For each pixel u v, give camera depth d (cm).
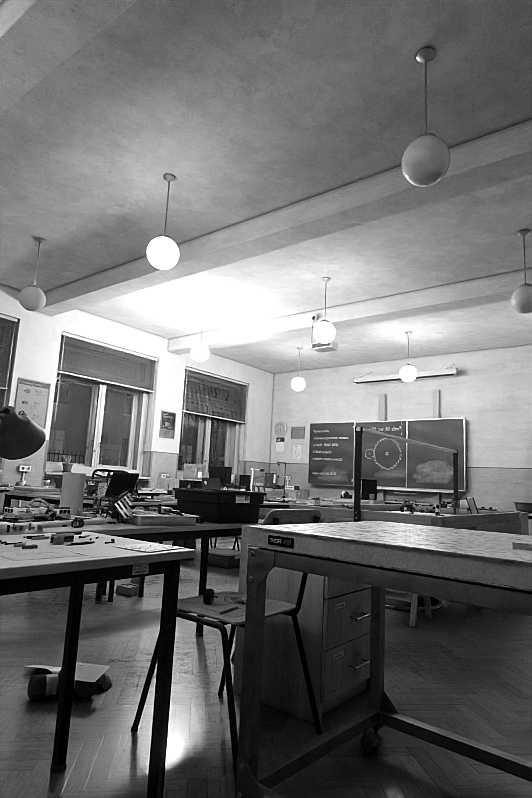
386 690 238.1
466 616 389.4
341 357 960.1
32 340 699.4
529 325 727.2
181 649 280.8
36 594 389.8
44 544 141.4
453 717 213.1
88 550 134.4
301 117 338.8
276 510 177.8
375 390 970.5
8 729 184.6
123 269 585.4
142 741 181.0
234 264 573.3
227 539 824.6
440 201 428.5
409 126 342.1
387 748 184.8
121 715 199.8
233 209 457.6
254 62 296.4
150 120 349.0
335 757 176.8
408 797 155.9
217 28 275.4
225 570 536.8
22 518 198.9
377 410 961.5
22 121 356.5
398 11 260.3
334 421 1014.7
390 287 616.0
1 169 414.7
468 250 512.3
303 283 617.3
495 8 256.1
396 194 382.7
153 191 435.4
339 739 169.8
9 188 442.0
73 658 166.1
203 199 443.8
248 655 143.9
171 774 161.7
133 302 715.3
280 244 471.9
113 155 389.2
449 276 576.1
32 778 155.9
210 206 454.6
